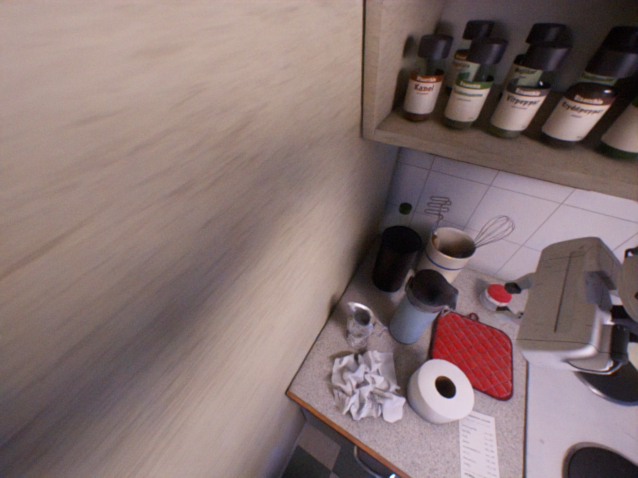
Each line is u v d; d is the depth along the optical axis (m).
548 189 0.567
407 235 0.692
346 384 0.579
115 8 0.099
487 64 0.300
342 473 1.155
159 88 0.123
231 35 0.145
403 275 0.698
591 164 0.293
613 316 0.301
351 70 0.287
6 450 0.124
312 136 0.267
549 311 0.315
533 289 0.355
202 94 0.143
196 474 0.334
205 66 0.139
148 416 0.207
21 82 0.086
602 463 0.492
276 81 0.190
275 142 0.217
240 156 0.187
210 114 0.152
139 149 0.125
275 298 0.343
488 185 0.627
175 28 0.119
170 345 0.198
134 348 0.169
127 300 0.151
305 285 0.434
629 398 0.563
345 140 0.348
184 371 0.226
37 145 0.094
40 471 0.144
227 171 0.181
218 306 0.234
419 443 0.527
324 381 0.610
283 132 0.221
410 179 0.726
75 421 0.151
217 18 0.135
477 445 0.521
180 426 0.255
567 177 0.291
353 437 0.536
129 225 0.135
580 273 0.311
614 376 0.594
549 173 0.297
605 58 0.254
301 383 0.608
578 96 0.279
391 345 0.662
